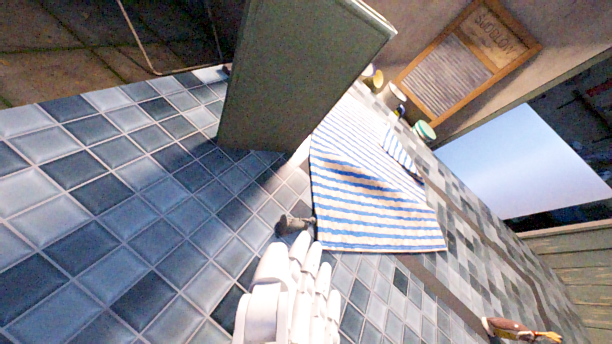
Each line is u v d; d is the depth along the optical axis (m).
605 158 1.971
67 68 0.921
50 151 0.173
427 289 0.327
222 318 0.176
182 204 0.204
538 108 2.494
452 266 0.395
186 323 0.163
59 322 0.134
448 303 0.336
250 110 0.213
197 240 0.196
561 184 1.152
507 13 0.765
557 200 1.185
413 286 0.314
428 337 0.281
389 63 1.070
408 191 0.445
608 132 2.323
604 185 1.053
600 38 0.710
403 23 0.950
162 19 1.387
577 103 2.315
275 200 0.263
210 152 0.249
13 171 0.157
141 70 1.109
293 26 0.146
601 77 2.133
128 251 0.167
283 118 0.238
